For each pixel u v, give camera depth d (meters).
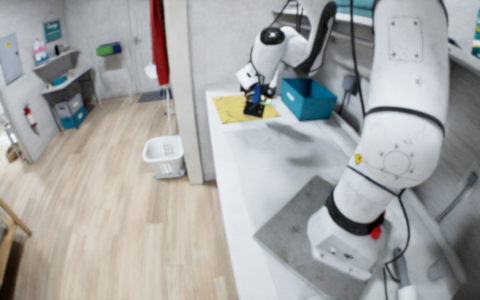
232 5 0.959
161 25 1.002
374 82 0.204
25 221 1.012
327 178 0.603
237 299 0.949
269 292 0.328
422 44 0.138
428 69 0.141
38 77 1.718
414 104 0.147
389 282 0.307
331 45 1.027
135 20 2.583
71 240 1.066
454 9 0.276
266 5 0.991
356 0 0.472
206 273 1.079
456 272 0.237
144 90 3.361
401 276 0.291
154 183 1.678
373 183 0.268
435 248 0.342
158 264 1.088
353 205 0.297
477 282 0.170
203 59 1.121
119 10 2.395
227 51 1.123
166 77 1.210
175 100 1.190
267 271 0.368
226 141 0.748
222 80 1.232
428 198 0.511
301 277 0.343
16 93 1.285
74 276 0.839
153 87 3.374
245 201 0.525
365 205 0.279
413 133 0.141
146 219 1.367
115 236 1.199
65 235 1.082
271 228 0.442
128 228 1.277
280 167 0.641
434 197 0.483
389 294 0.281
